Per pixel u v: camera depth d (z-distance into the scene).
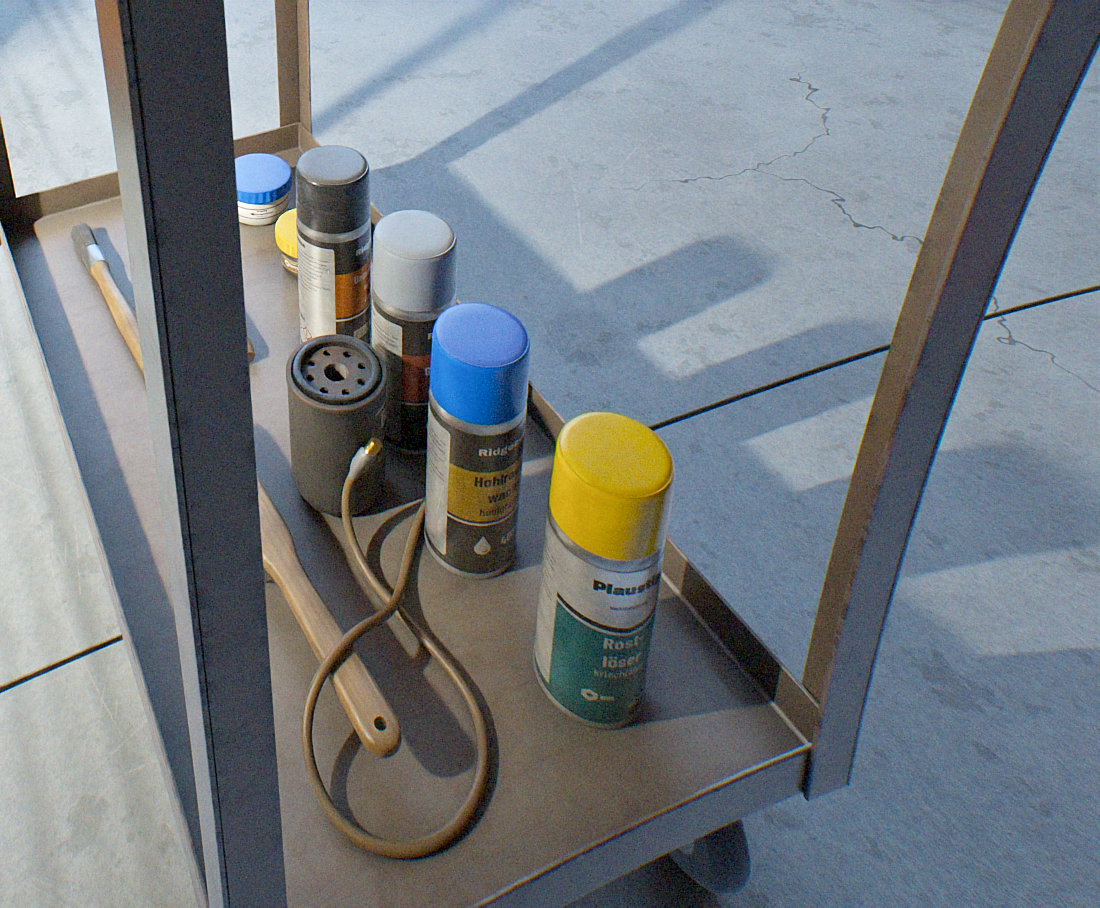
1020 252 1.250
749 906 0.742
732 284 1.219
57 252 1.125
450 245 0.784
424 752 0.681
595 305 1.200
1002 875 0.770
